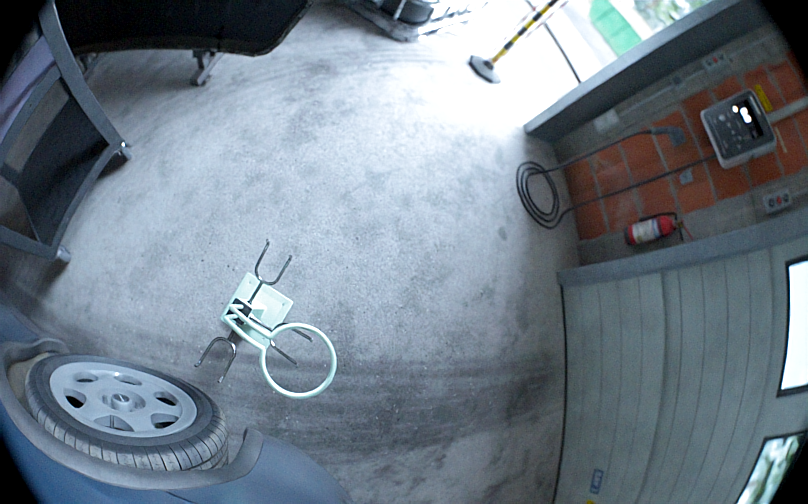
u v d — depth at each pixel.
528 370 1.267
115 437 0.215
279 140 0.993
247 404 0.780
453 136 1.343
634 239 1.113
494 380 1.176
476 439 1.087
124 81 0.678
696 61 0.557
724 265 0.577
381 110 1.205
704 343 0.642
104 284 0.609
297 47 1.094
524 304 1.322
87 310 0.548
